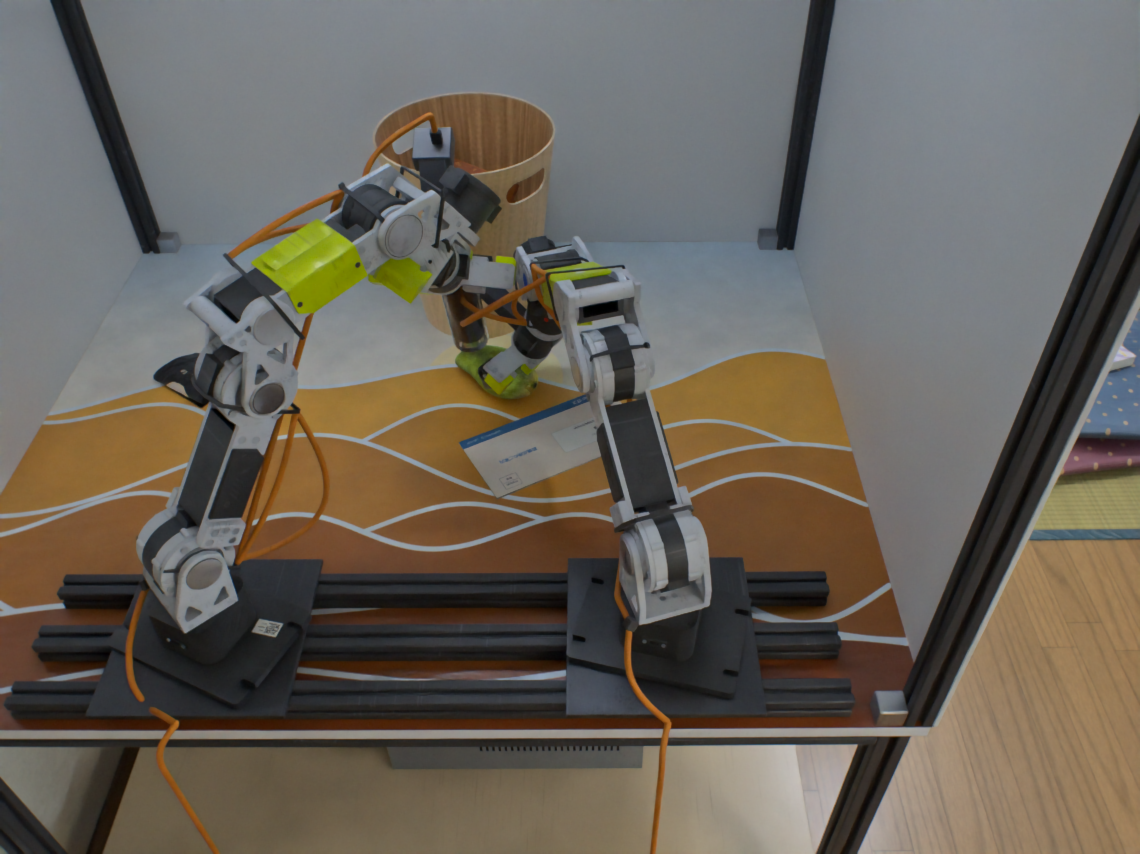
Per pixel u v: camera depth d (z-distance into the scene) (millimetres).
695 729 1010
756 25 1431
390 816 1535
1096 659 2008
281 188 1614
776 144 1563
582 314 1005
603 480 1270
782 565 1166
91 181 1491
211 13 1416
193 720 1017
